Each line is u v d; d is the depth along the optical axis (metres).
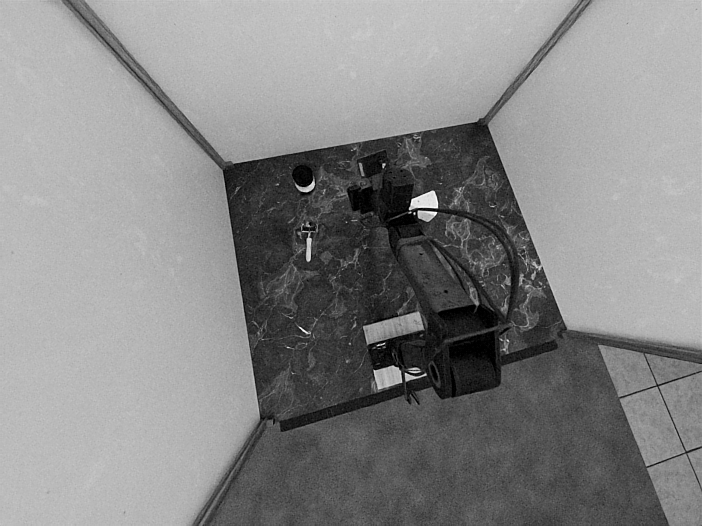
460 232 0.762
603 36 0.490
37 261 0.228
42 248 0.234
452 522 1.377
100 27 0.351
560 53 0.574
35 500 0.191
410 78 0.596
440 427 1.473
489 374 0.279
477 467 1.443
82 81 0.320
